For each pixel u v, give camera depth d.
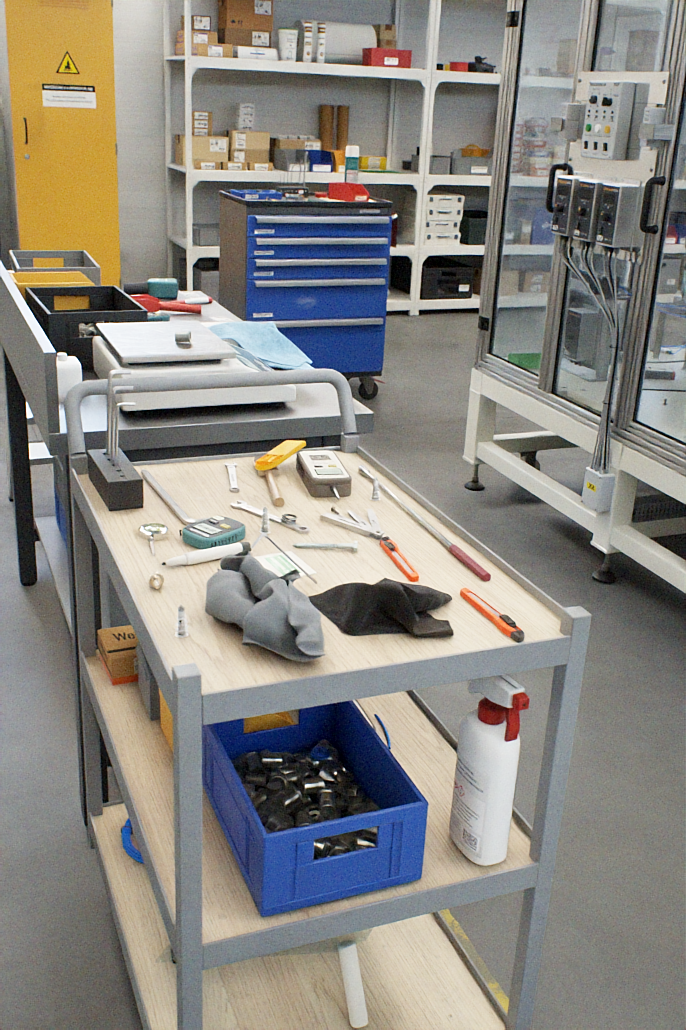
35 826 2.167
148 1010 1.502
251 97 7.065
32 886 2.006
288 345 2.395
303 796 1.385
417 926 1.678
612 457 3.261
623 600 3.289
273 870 1.204
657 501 3.363
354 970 1.480
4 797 2.250
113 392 1.559
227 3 6.585
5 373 2.940
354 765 1.457
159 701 1.595
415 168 7.266
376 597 1.211
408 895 1.272
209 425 1.909
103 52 6.167
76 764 2.370
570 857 2.155
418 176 7.058
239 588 1.215
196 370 1.927
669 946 1.938
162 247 7.205
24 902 1.966
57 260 6.489
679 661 2.942
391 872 1.272
